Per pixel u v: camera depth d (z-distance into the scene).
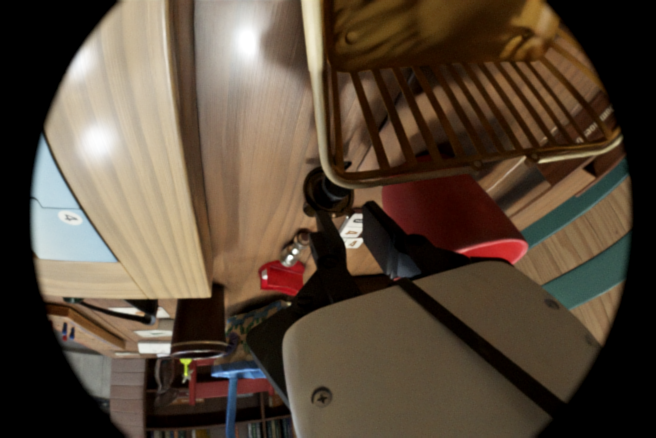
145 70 0.086
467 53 0.144
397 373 0.066
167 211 0.153
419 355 0.069
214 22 0.116
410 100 0.129
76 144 0.103
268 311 0.456
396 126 0.121
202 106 0.152
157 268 0.209
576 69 0.165
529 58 0.146
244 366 0.392
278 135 0.181
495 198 0.306
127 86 0.089
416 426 0.054
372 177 0.111
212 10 0.112
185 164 0.129
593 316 0.876
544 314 0.077
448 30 0.135
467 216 0.169
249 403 2.256
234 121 0.165
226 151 0.184
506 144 0.227
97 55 0.076
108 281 0.215
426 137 0.118
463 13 0.127
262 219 0.260
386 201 0.229
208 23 0.116
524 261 1.244
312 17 0.055
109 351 0.684
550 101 0.191
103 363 3.757
